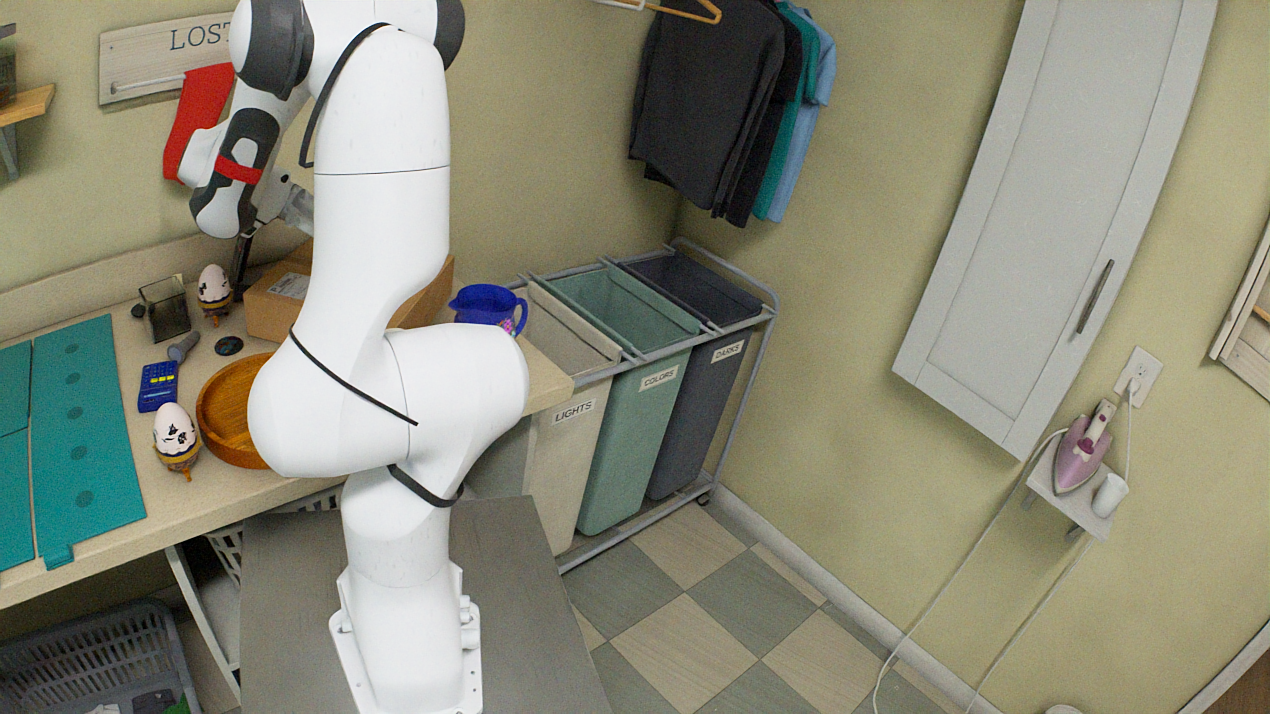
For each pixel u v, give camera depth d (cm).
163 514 66.9
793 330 187.6
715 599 193.9
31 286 80.6
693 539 212.6
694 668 172.2
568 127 158.4
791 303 185.6
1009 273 126.0
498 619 77.6
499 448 128.0
